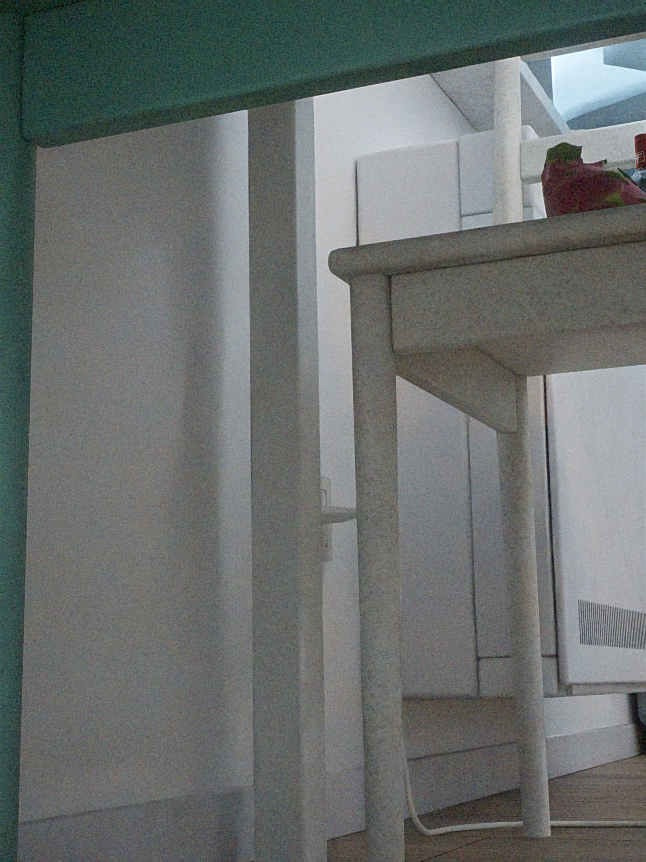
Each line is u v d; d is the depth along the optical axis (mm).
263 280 1163
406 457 1459
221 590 1165
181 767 1079
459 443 1439
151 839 1006
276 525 1124
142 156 1104
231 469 1201
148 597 1055
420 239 983
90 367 1007
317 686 1119
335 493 1411
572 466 1453
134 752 1018
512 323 968
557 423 1408
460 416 1443
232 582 1184
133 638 1030
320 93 563
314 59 550
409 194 1504
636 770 2209
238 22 566
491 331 973
